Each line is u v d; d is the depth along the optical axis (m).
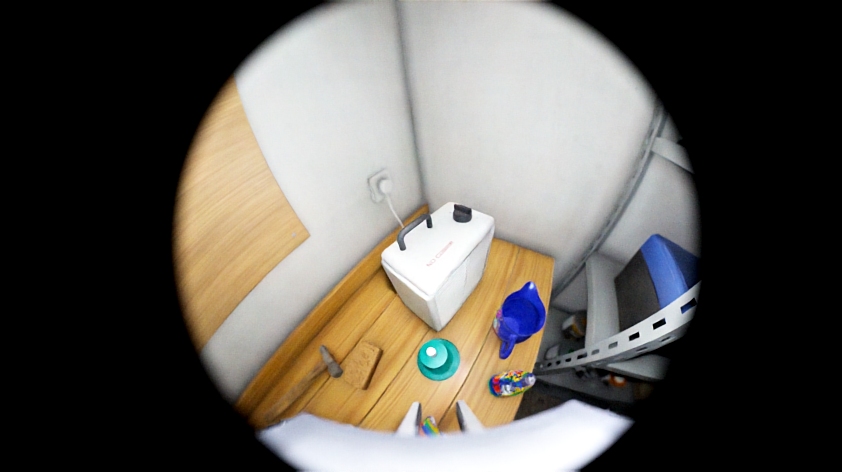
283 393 0.227
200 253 0.108
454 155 0.479
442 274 0.229
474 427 0.053
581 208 0.354
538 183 0.392
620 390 0.284
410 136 0.483
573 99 0.209
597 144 0.237
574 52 0.136
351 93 0.263
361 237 0.466
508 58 0.218
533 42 0.165
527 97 0.264
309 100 0.200
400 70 0.325
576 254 0.444
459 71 0.290
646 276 0.178
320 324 0.371
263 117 0.146
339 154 0.314
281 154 0.206
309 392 0.247
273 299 0.262
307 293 0.346
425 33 0.234
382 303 0.441
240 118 0.109
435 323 0.303
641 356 0.149
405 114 0.424
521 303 0.343
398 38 0.255
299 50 0.123
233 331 0.171
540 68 0.201
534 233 0.500
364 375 0.277
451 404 0.251
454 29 0.207
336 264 0.412
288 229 0.259
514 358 0.305
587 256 0.381
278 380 0.249
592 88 0.168
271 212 0.218
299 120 0.205
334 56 0.181
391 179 0.491
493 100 0.309
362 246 0.480
